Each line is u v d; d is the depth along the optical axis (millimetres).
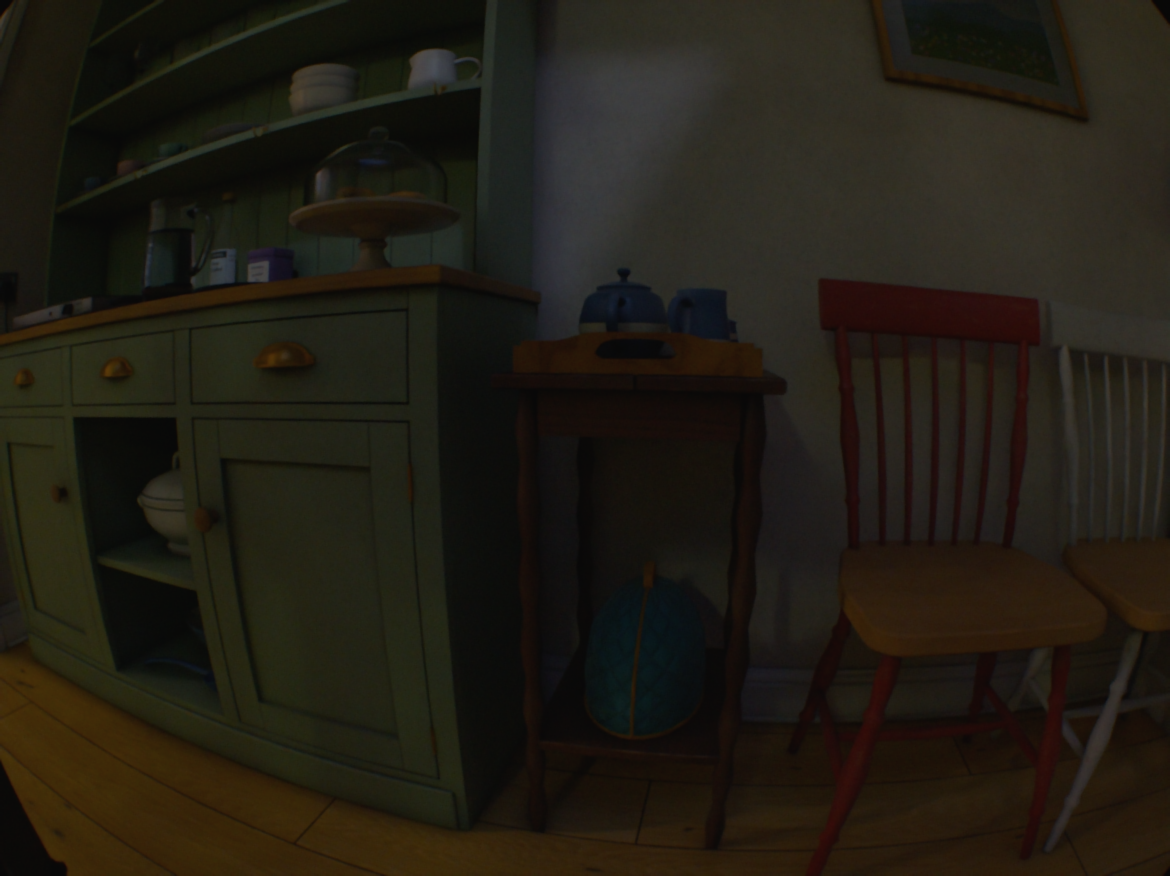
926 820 866
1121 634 1084
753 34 1097
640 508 1290
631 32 1148
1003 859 706
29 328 1014
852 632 1234
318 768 976
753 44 1102
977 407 1118
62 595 1131
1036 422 1090
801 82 1096
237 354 894
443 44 1196
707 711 992
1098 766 851
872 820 900
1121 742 895
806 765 1101
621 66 1165
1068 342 938
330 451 879
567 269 1252
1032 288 1053
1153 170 914
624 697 912
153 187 1253
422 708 912
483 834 930
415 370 833
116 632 1129
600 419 821
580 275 1248
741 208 1165
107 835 707
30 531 1135
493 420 1044
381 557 885
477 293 949
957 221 1072
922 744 1106
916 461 1161
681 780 1090
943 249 1089
